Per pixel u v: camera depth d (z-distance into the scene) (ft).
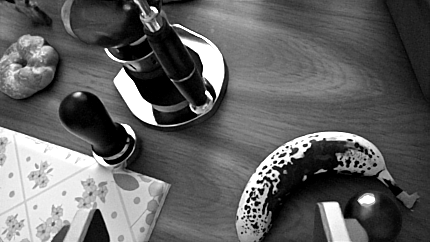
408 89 1.176
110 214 1.260
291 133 1.219
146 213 1.227
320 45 1.325
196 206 1.203
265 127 1.252
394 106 1.165
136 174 1.299
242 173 1.208
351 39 1.302
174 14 1.574
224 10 1.510
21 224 1.337
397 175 1.081
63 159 1.405
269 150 1.215
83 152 1.408
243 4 1.496
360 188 1.093
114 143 1.256
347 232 0.379
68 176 1.368
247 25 1.448
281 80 1.309
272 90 1.302
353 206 0.967
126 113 1.429
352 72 1.250
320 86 1.260
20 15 1.847
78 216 0.433
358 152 1.034
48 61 1.565
